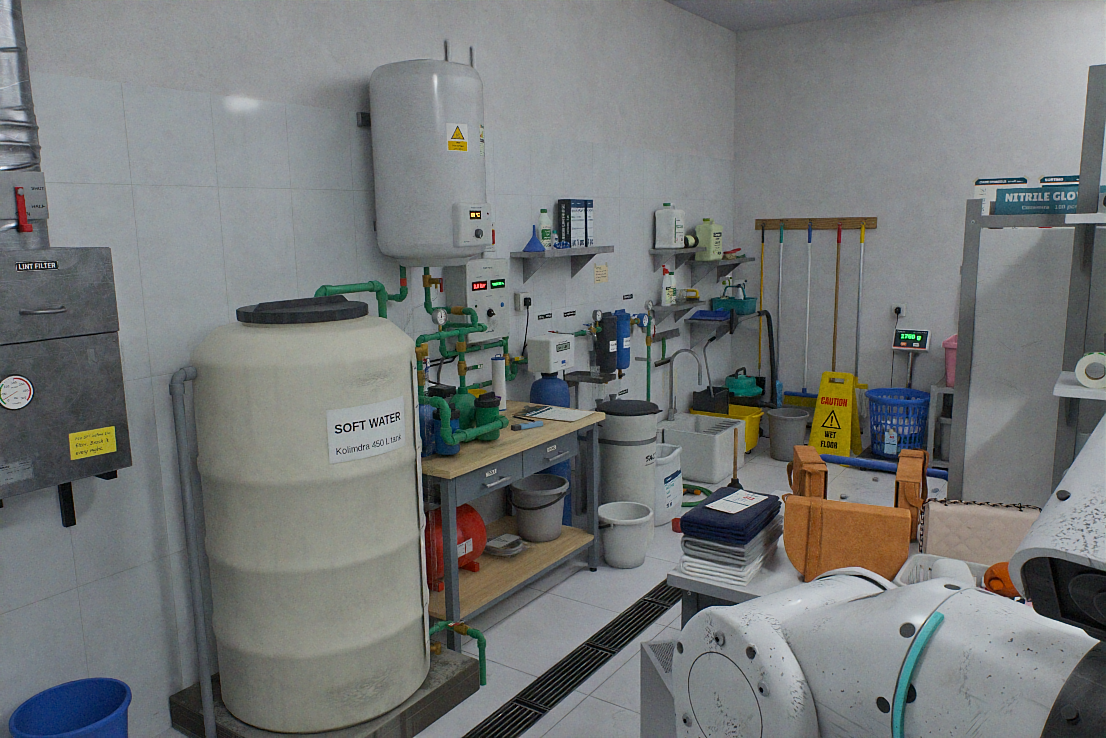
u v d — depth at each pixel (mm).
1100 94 1829
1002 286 2079
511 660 3235
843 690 436
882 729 419
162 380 2706
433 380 3777
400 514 2638
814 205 6069
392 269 3509
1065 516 307
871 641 428
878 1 5366
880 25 5637
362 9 3268
